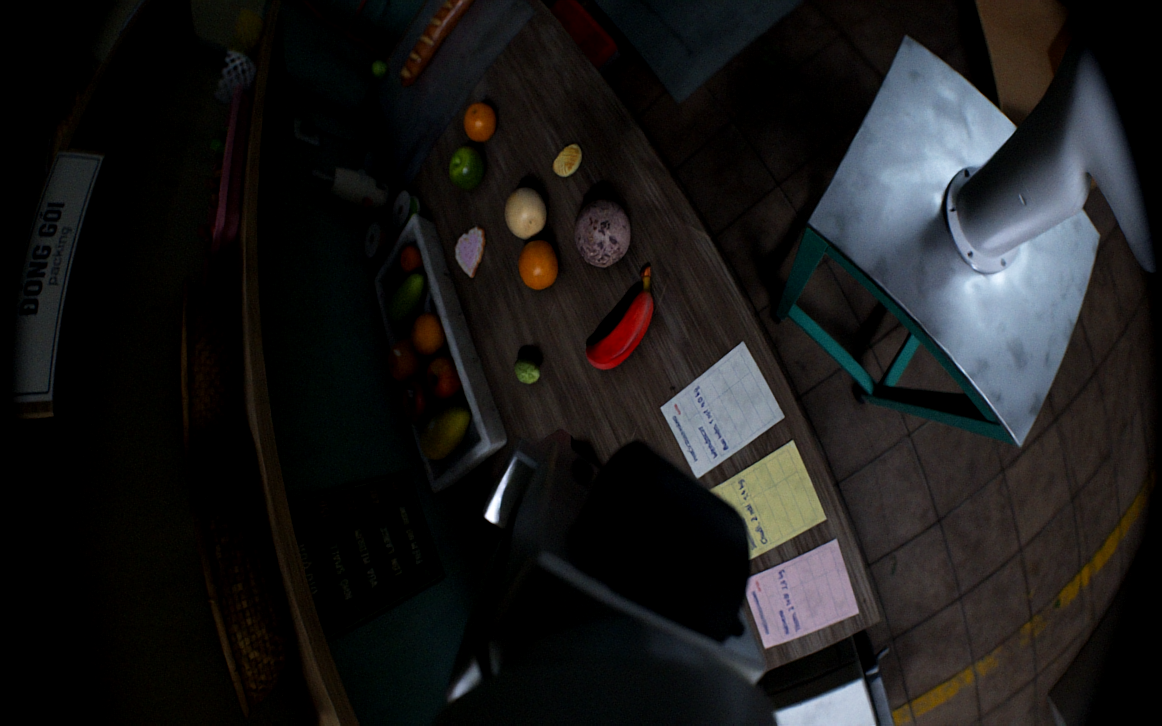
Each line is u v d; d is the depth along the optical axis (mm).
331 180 711
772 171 1124
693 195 1272
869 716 352
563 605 64
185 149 436
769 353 438
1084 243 186
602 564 70
